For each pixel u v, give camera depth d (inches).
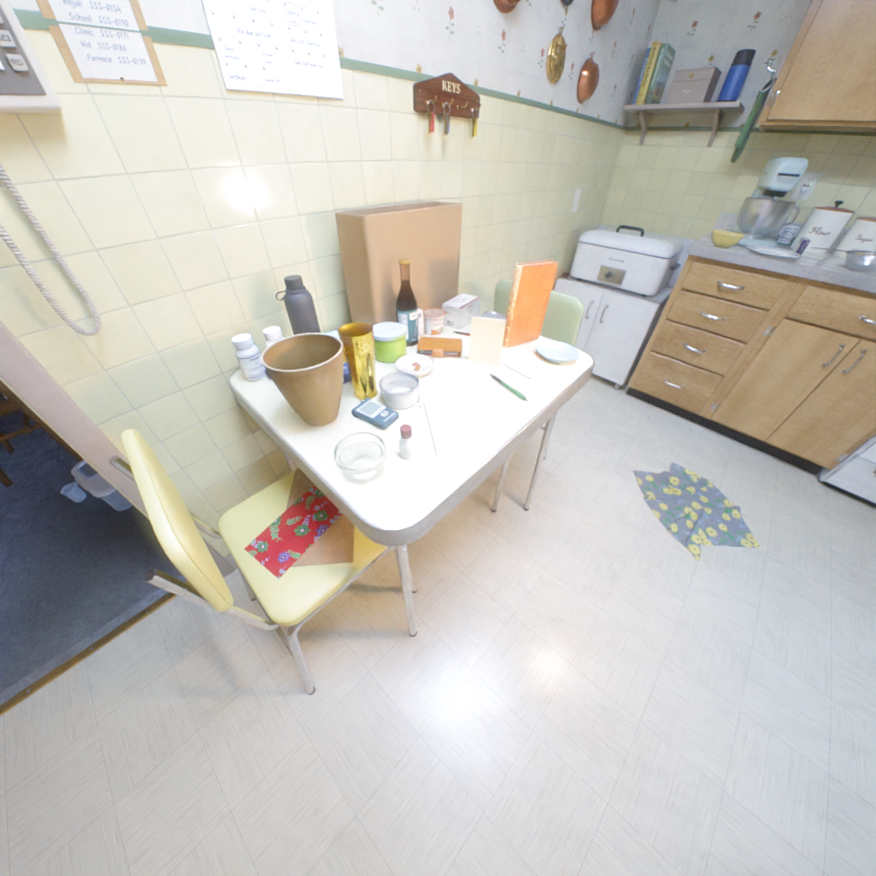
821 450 54.35
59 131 17.42
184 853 25.31
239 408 35.70
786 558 46.46
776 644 37.71
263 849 25.80
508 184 49.36
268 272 30.94
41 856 24.37
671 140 63.24
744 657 36.86
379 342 31.58
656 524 51.81
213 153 23.34
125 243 22.26
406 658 38.06
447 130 35.53
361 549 29.88
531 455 64.12
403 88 30.88
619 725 32.62
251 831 26.63
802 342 49.56
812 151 50.96
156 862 24.77
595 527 51.67
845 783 27.77
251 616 23.07
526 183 52.35
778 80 43.50
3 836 25.02
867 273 43.26
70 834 25.57
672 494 55.93
